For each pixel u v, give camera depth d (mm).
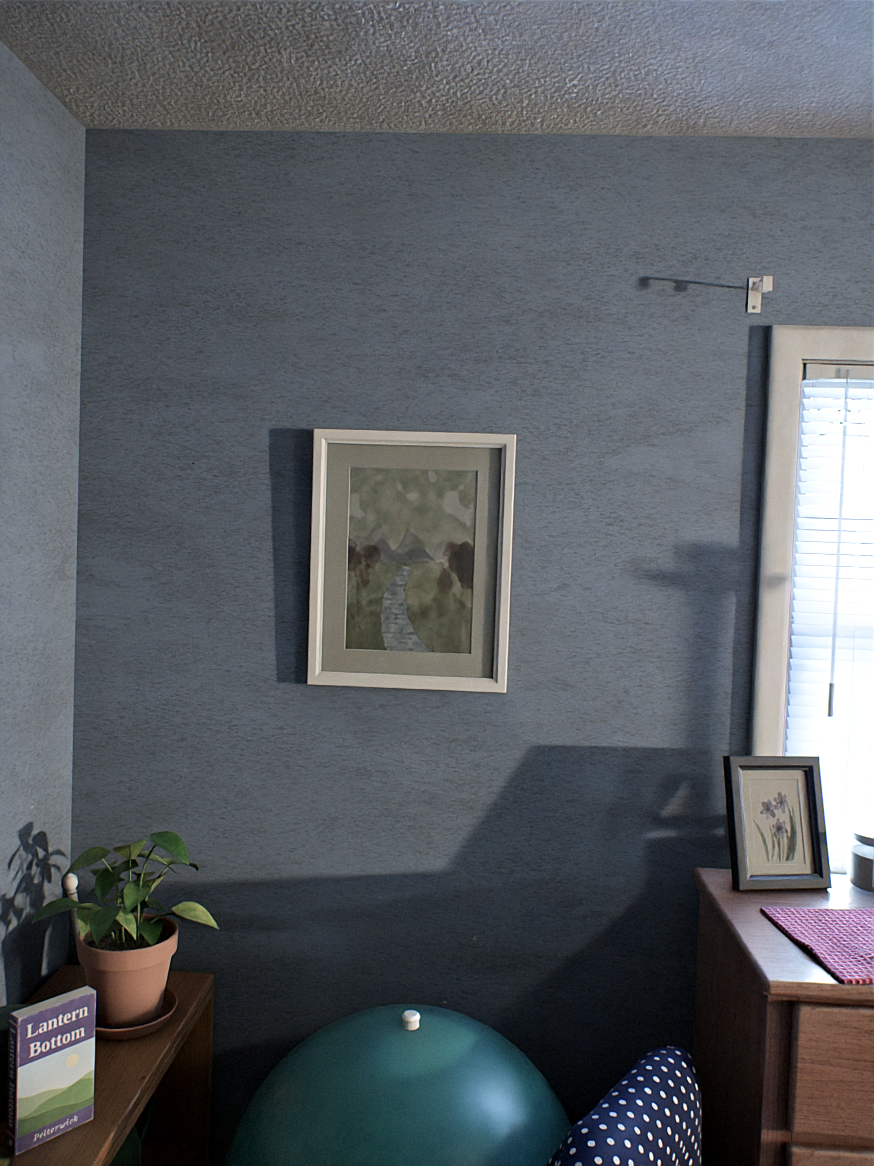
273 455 1728
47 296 1602
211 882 1763
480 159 1690
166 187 1721
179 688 1753
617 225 1681
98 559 1753
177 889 1767
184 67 1487
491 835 1732
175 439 1737
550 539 1707
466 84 1510
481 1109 1269
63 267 1658
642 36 1351
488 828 1732
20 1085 1196
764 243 1668
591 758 1717
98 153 1726
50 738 1675
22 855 1587
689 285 1678
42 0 1313
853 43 1350
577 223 1685
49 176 1594
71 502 1724
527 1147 1264
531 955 1736
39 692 1627
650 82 1483
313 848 1751
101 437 1744
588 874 1725
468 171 1692
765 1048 1270
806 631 1701
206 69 1491
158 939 1562
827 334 1652
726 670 1699
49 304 1611
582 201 1683
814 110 1557
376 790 1740
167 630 1751
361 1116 1245
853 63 1405
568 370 1695
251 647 1743
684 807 1711
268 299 1719
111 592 1754
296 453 1726
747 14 1287
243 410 1728
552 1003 1737
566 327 1692
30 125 1523
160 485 1742
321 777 1745
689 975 1722
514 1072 1359
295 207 1710
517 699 1720
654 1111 1186
